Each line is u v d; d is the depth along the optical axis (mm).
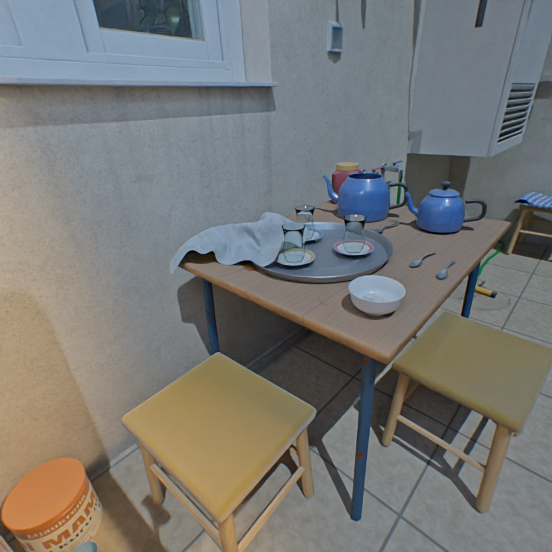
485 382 748
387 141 1619
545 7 1502
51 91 631
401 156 1774
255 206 1101
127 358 912
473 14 1420
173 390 771
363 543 758
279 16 958
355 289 619
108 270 805
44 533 694
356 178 1115
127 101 730
